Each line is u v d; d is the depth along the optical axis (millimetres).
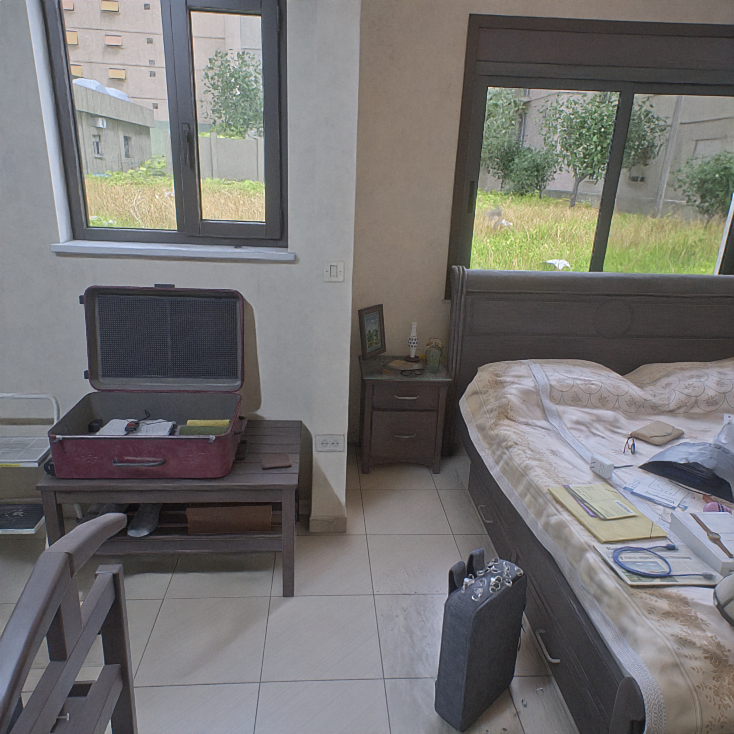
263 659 2038
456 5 2934
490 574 1811
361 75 3004
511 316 3289
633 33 3022
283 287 2522
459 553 2639
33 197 2344
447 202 3233
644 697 1389
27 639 713
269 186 2484
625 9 2993
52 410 2631
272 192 2493
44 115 2269
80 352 2555
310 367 2647
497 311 3277
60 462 2103
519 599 1837
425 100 3061
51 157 2325
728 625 1548
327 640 2128
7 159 2295
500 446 2652
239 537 2402
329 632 2164
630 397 2906
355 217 3226
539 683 1992
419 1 2918
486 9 2949
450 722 1800
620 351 3383
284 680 1960
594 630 1748
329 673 1993
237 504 2391
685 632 1533
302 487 2841
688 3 3005
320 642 2118
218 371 2555
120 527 1016
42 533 2669
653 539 1932
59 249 2380
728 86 3194
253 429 2588
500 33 2983
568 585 1931
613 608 1665
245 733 1779
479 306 3263
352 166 2241
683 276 3341
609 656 1658
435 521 2867
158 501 2165
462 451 3594
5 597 2285
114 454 2106
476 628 1676
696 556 1834
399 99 3051
